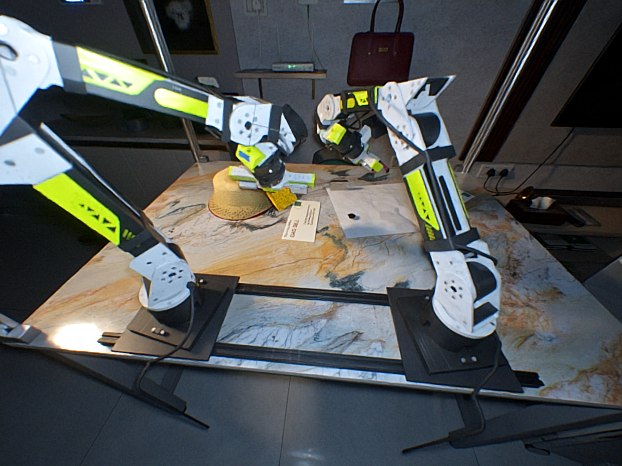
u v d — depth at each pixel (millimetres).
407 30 1035
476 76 1123
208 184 915
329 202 814
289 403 1031
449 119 1262
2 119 186
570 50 1012
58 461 891
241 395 1054
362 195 849
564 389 382
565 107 1098
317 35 1076
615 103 1069
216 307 461
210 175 975
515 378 371
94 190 249
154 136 1129
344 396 1051
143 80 224
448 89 1170
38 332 453
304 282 549
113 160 1214
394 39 986
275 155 374
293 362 407
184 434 951
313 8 1016
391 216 749
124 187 1331
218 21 1062
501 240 661
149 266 341
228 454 905
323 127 589
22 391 1068
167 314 395
